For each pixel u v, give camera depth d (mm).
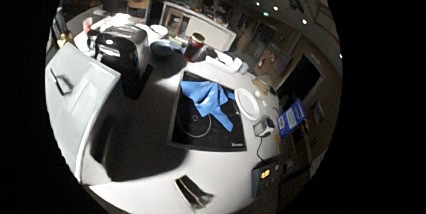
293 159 255
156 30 786
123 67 312
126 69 319
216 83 481
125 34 318
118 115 203
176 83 524
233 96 639
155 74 503
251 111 608
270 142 470
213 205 168
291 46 2112
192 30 3205
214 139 384
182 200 169
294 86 2638
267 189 193
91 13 773
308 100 1212
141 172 196
